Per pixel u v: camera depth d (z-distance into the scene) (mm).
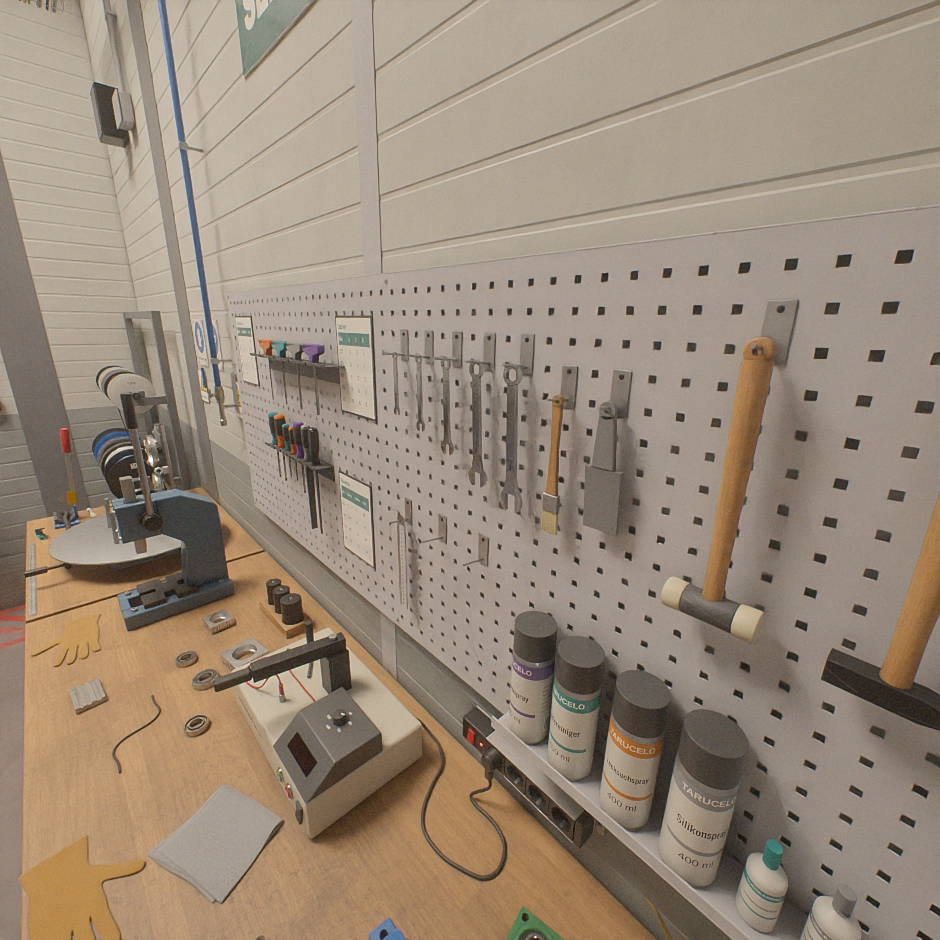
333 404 1131
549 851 831
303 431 1196
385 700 1032
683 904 673
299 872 793
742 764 481
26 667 1245
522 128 623
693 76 465
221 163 1458
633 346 533
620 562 603
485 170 684
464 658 918
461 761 1000
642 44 494
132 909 739
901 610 399
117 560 1620
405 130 796
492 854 825
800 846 502
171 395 2435
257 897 757
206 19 1330
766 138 431
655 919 719
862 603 419
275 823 858
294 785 845
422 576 976
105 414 3075
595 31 529
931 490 371
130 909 739
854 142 388
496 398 713
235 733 1058
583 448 612
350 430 1091
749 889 492
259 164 1254
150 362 3097
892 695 379
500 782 964
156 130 1917
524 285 632
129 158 2397
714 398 479
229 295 1548
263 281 1389
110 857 810
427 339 808
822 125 401
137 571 1728
